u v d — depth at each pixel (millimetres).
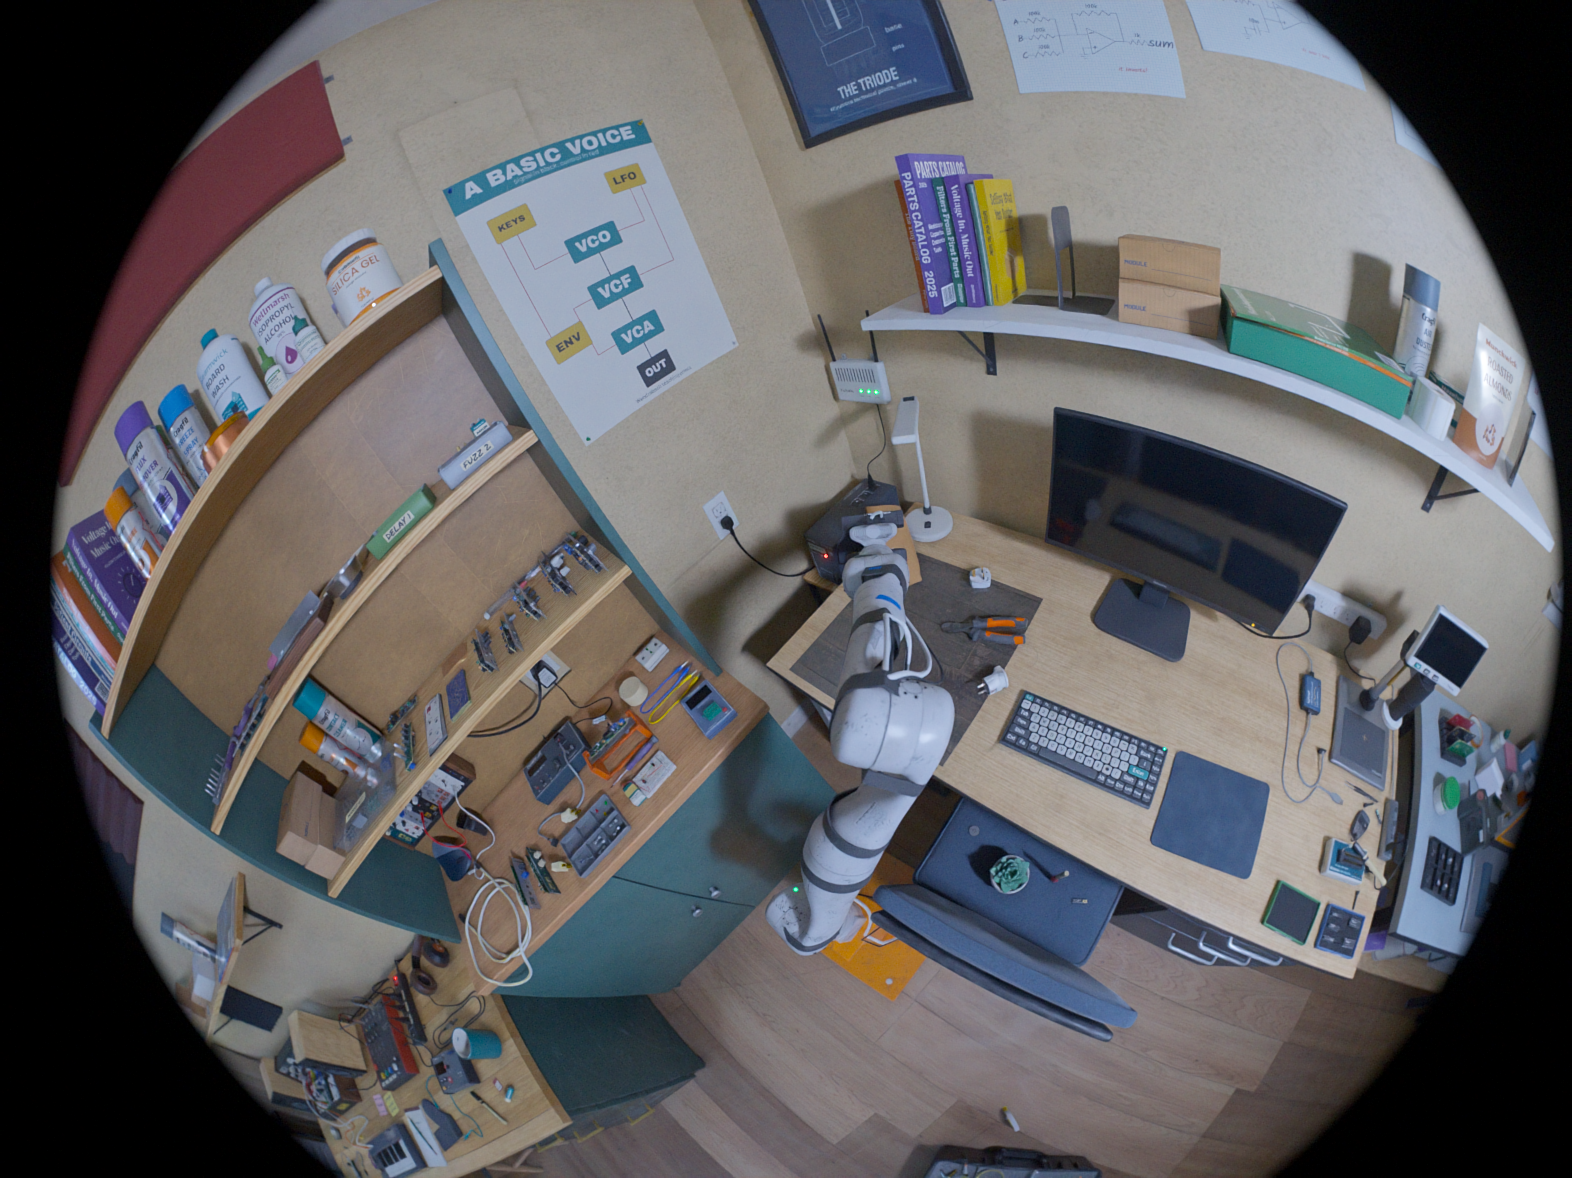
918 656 916
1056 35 229
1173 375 555
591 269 639
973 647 887
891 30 348
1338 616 460
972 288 585
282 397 219
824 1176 469
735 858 952
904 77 427
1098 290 555
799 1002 966
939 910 480
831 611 1082
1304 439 407
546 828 726
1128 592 824
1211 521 525
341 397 393
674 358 845
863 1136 575
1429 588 240
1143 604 790
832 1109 668
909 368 986
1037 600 911
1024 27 243
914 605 1015
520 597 644
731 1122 660
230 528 279
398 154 268
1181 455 508
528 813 761
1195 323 367
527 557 747
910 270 781
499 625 641
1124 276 413
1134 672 716
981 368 852
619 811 716
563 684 887
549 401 694
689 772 748
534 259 556
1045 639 841
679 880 817
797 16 376
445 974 569
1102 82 260
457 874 659
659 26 398
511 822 752
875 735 351
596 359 727
